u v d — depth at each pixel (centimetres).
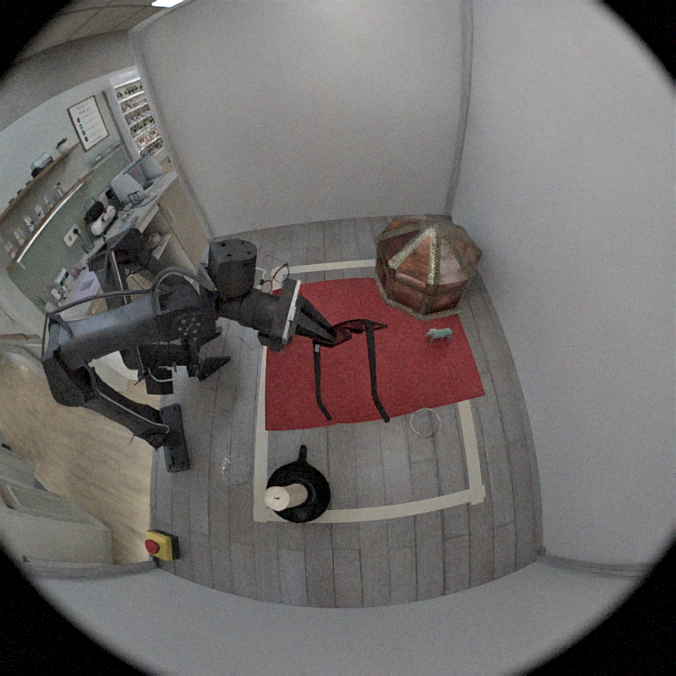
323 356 65.8
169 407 59.3
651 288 16.3
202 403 60.8
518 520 35.7
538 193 40.8
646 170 12.0
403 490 45.8
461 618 17.5
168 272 29.9
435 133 68.1
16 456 83.4
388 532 40.6
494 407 53.3
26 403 145.1
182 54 39.0
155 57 36.4
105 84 90.1
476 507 40.5
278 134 68.6
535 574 21.6
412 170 80.5
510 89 35.5
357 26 39.6
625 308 22.3
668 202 9.8
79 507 92.2
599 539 14.0
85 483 108.0
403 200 91.2
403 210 95.0
